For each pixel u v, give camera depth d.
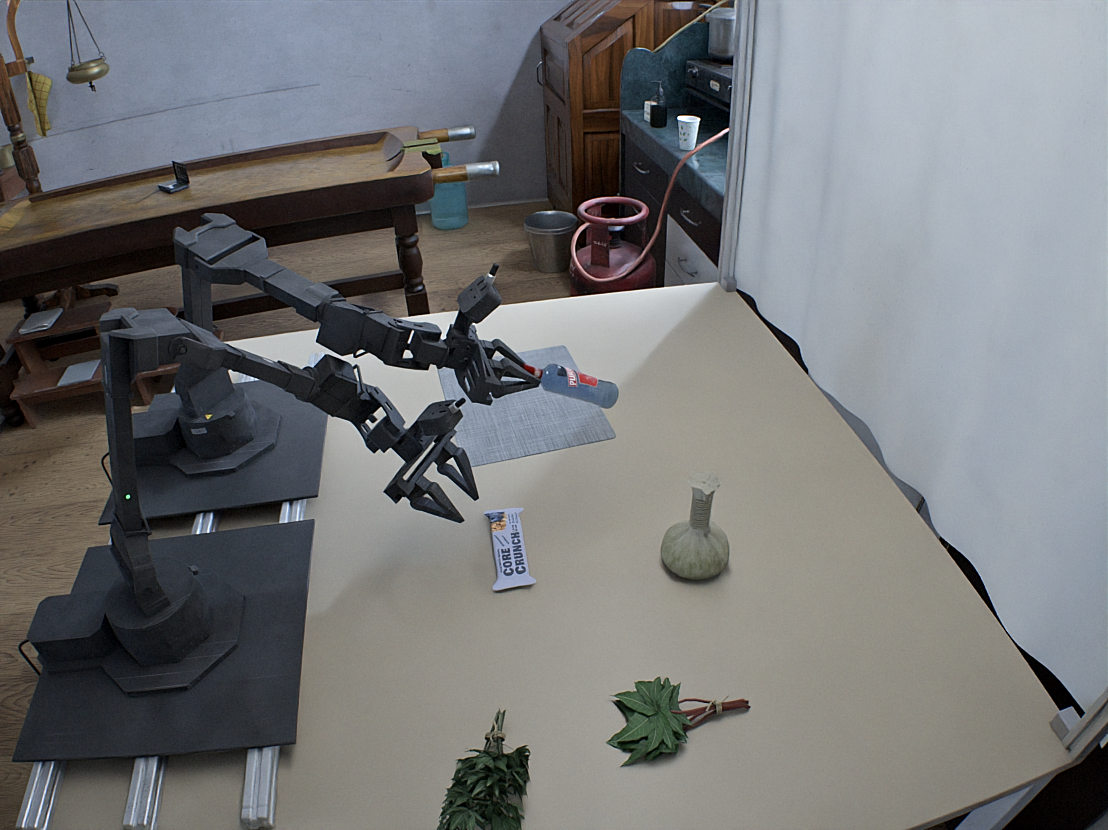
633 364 1.449
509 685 0.866
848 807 0.708
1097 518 0.710
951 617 0.905
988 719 0.773
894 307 1.120
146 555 0.780
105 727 0.768
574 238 2.435
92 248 2.275
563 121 3.507
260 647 0.873
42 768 0.726
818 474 1.158
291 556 1.003
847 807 0.708
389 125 3.956
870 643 0.884
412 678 0.877
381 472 1.205
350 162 2.757
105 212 2.437
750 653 0.887
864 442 1.532
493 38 3.772
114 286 3.618
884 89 1.005
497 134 4.106
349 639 0.927
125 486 0.750
